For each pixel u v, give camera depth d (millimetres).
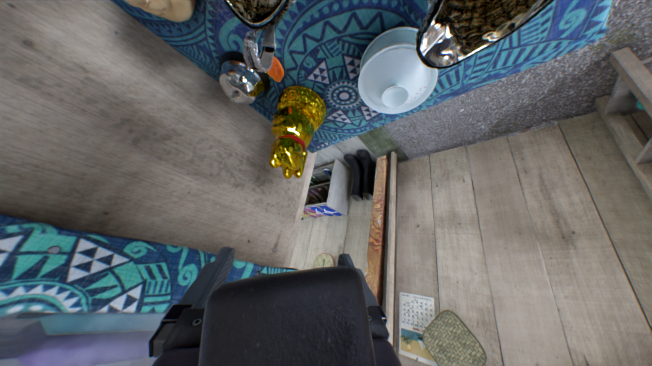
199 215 305
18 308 158
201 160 321
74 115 228
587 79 1021
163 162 283
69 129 223
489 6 181
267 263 377
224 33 284
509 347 977
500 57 257
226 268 165
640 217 900
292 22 258
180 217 287
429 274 1330
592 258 936
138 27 287
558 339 897
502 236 1177
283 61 307
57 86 222
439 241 1378
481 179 1380
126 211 246
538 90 1110
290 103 338
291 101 337
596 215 985
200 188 313
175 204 285
